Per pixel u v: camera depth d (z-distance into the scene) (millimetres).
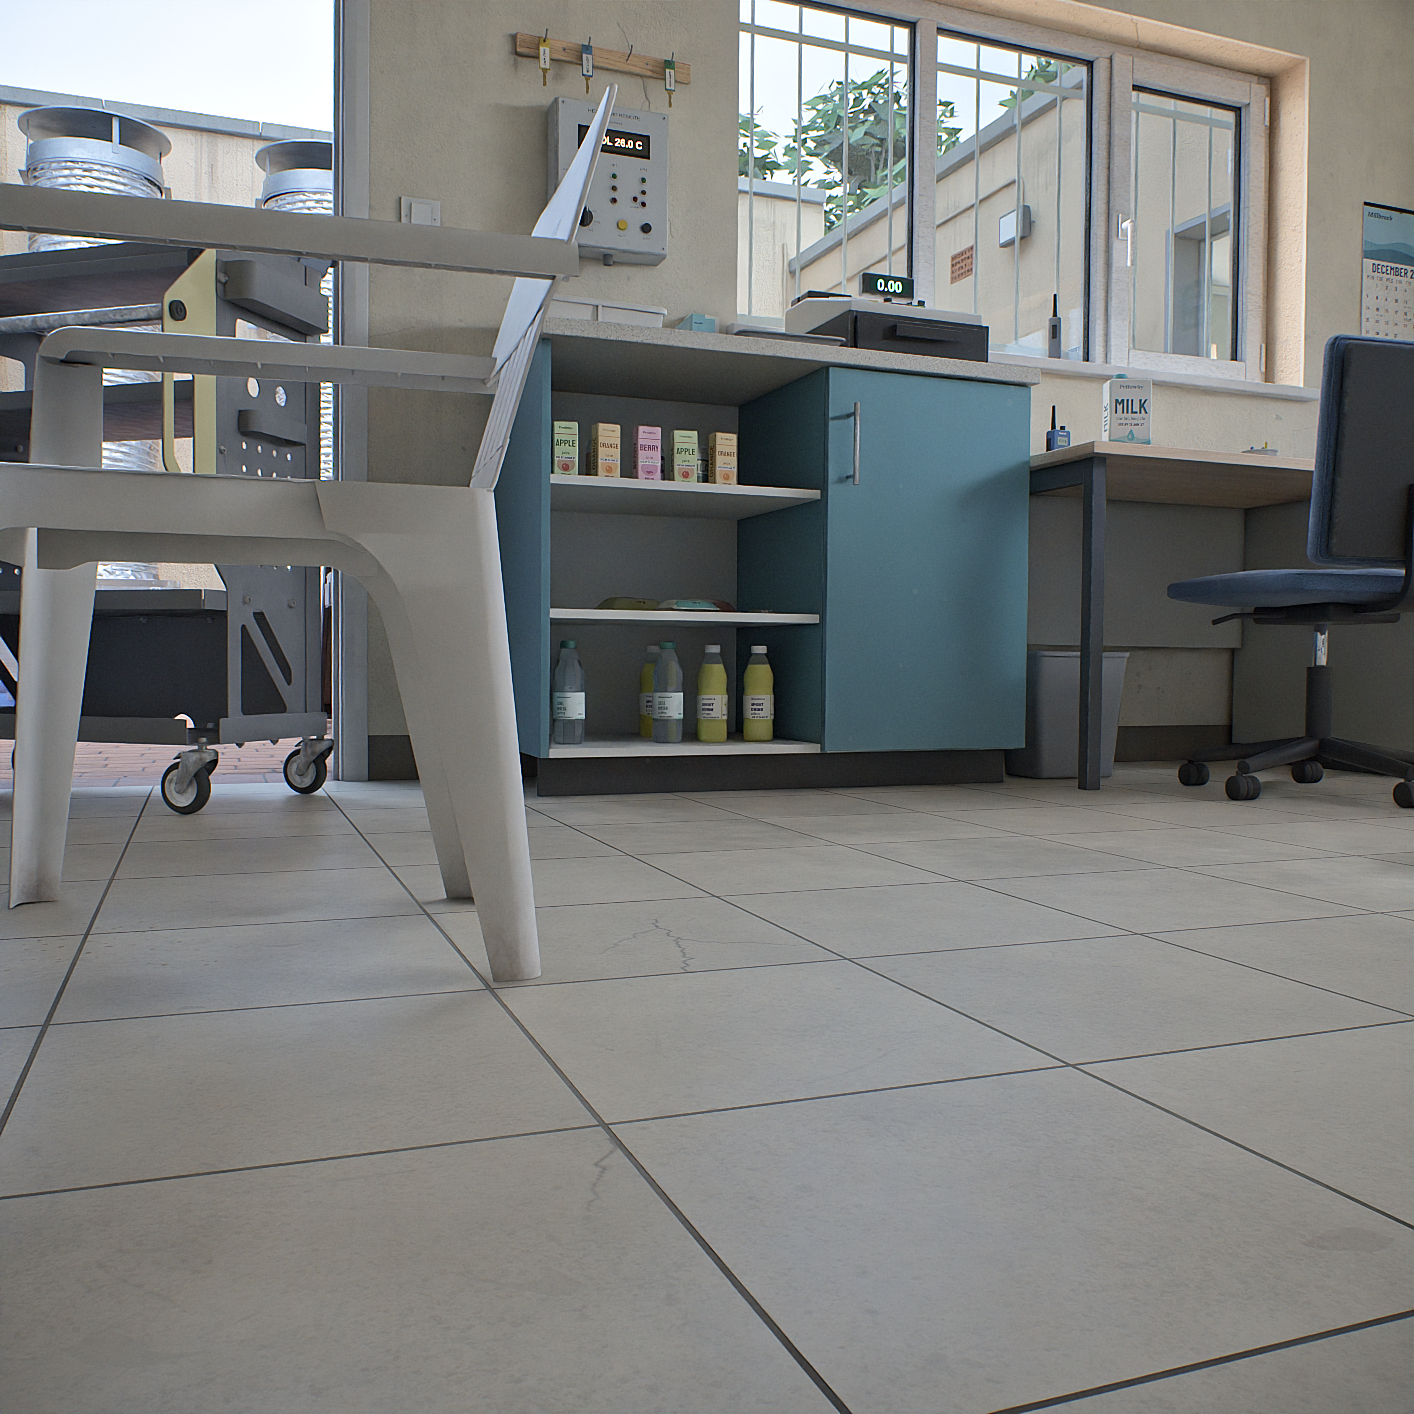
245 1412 461
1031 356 3370
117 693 2685
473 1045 906
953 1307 542
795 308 3001
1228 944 1252
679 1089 817
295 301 2350
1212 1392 479
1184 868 1718
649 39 3012
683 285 3065
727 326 3102
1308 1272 575
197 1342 508
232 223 958
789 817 2244
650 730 2877
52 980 1072
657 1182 671
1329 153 3769
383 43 2796
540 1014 987
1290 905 1458
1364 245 3823
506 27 2891
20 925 1288
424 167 2838
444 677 1077
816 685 2718
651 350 2552
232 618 2285
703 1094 808
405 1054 883
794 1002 1028
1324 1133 747
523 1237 605
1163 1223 625
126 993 1034
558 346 2525
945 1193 660
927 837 2003
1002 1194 659
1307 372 3768
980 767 2906
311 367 1436
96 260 2237
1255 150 3824
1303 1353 506
